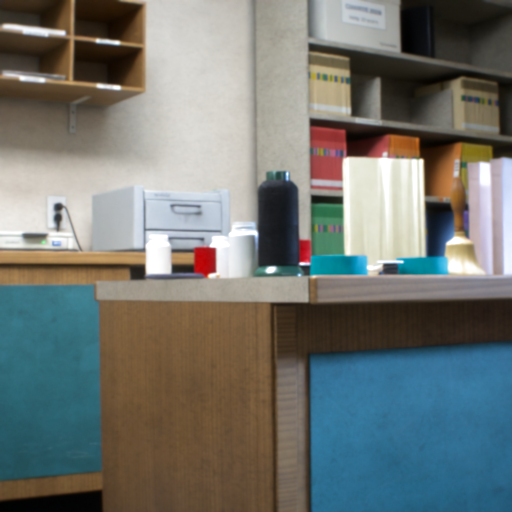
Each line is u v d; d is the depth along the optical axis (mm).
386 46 3902
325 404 1415
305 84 3658
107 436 1814
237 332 1442
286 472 1370
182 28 3780
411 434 1505
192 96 3796
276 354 1368
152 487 1664
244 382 1425
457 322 1571
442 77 4296
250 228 1515
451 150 4154
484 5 4285
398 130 3971
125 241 3219
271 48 3848
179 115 3762
